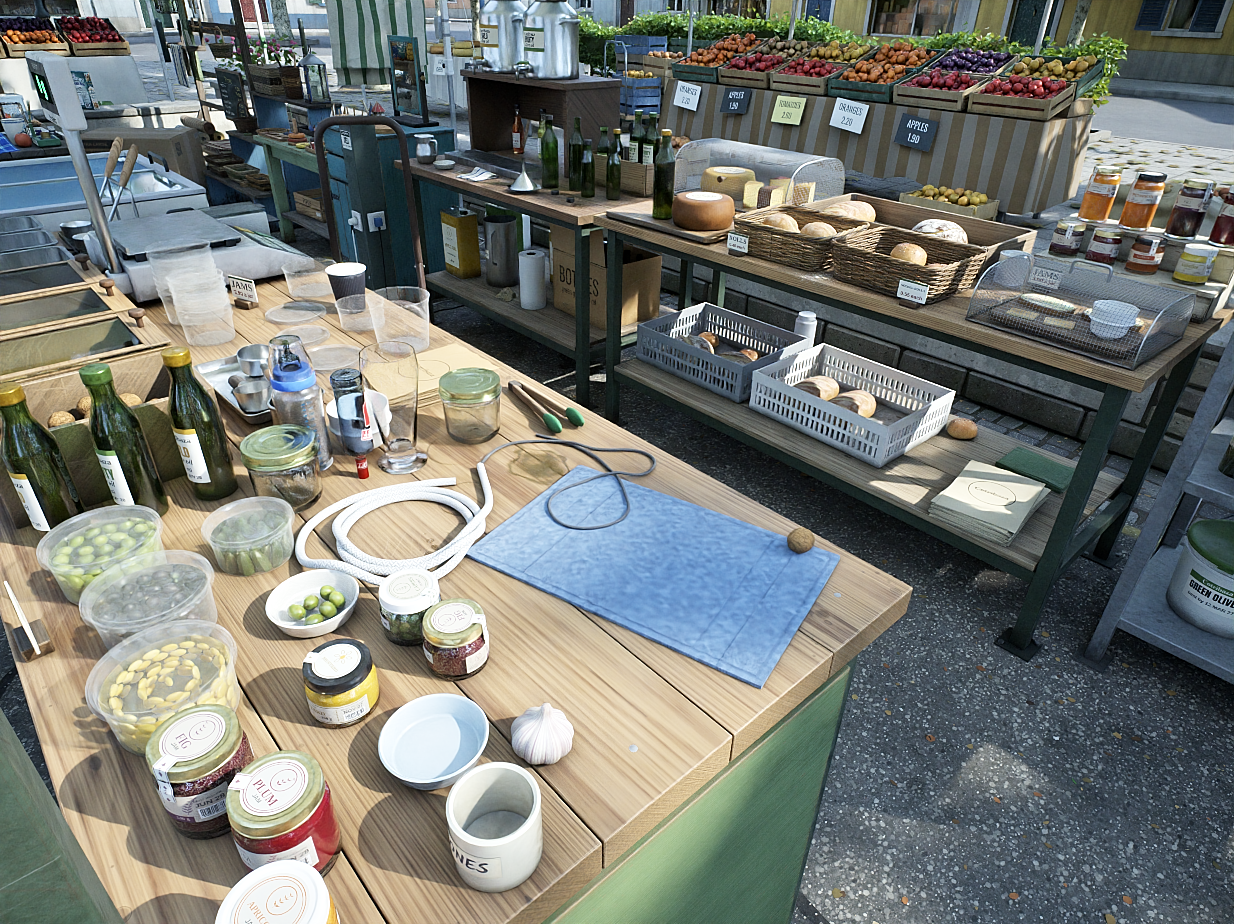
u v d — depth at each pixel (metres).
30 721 1.750
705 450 2.849
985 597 2.170
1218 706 1.845
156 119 7.111
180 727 0.597
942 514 2.030
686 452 2.834
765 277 2.150
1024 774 1.673
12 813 0.232
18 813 0.234
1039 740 1.751
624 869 0.691
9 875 0.240
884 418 2.523
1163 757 1.717
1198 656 1.767
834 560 0.915
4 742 0.232
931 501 2.045
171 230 1.728
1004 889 1.455
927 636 2.032
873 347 3.499
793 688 0.754
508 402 1.265
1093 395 2.873
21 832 0.237
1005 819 1.580
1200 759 1.714
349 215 4.120
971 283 2.035
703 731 0.704
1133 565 1.803
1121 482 2.220
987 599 2.162
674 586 0.869
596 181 3.090
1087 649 1.956
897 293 1.885
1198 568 1.807
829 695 0.878
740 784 0.801
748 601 0.850
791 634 0.807
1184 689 1.889
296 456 0.936
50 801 0.269
